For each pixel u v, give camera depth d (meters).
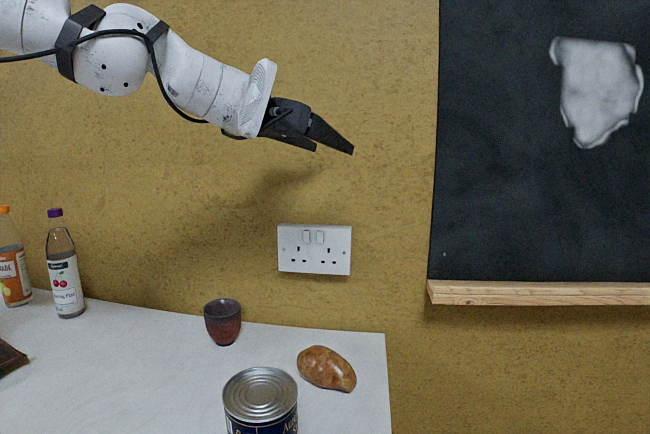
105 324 0.665
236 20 0.622
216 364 0.576
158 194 0.712
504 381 0.703
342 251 0.658
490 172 0.612
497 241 0.635
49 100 0.703
